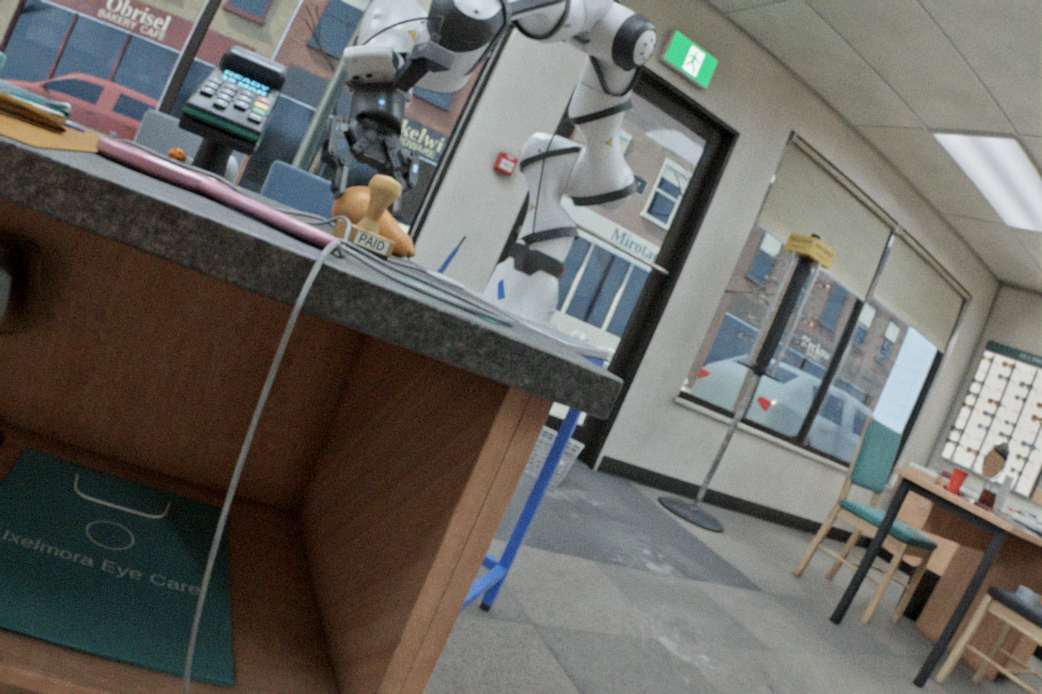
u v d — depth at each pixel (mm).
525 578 1978
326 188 2757
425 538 505
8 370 671
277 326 801
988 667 2636
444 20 823
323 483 801
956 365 5142
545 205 1390
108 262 694
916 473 5004
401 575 522
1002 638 2614
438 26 781
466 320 398
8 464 609
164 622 522
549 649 1616
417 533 520
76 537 561
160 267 723
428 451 551
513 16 889
